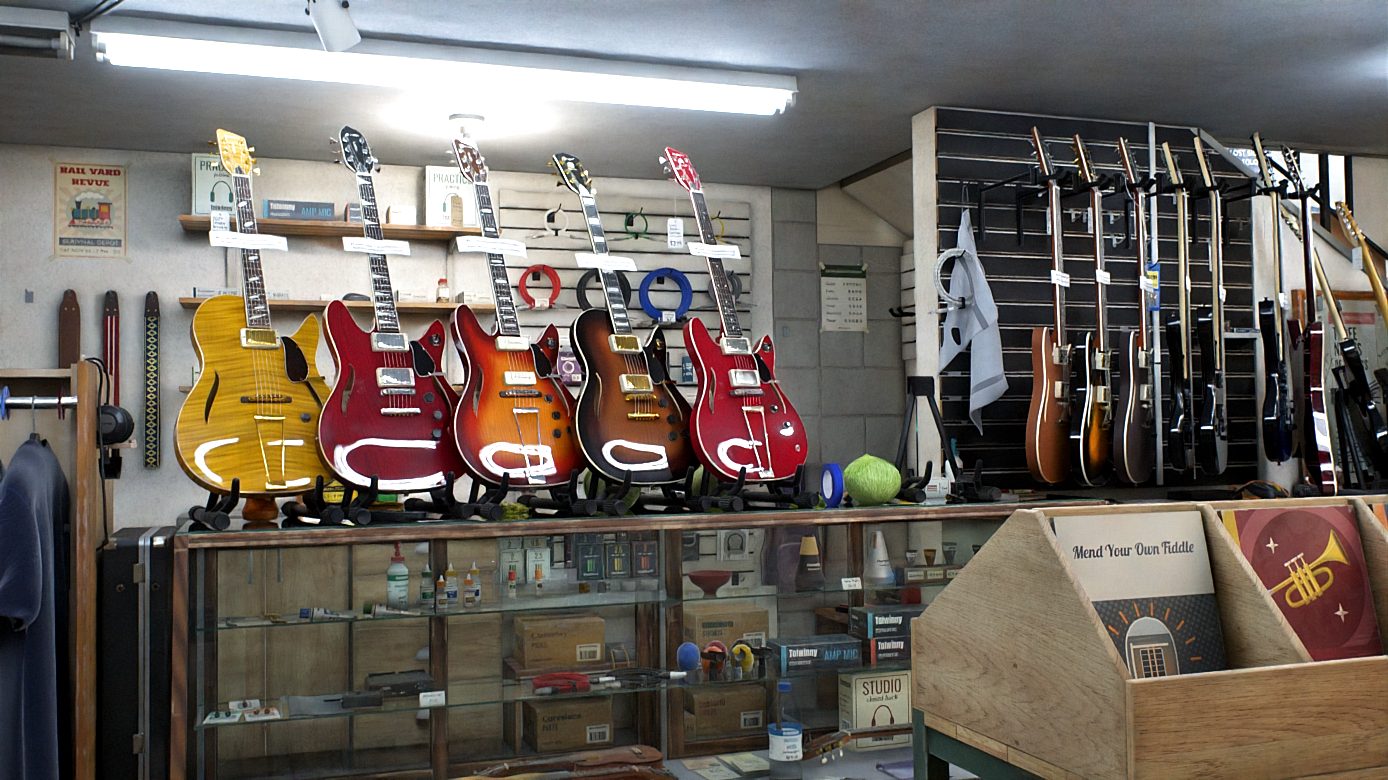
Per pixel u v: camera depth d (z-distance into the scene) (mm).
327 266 4514
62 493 2642
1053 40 3200
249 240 3064
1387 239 4672
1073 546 1537
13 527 2261
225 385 2888
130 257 4300
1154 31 3136
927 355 3884
